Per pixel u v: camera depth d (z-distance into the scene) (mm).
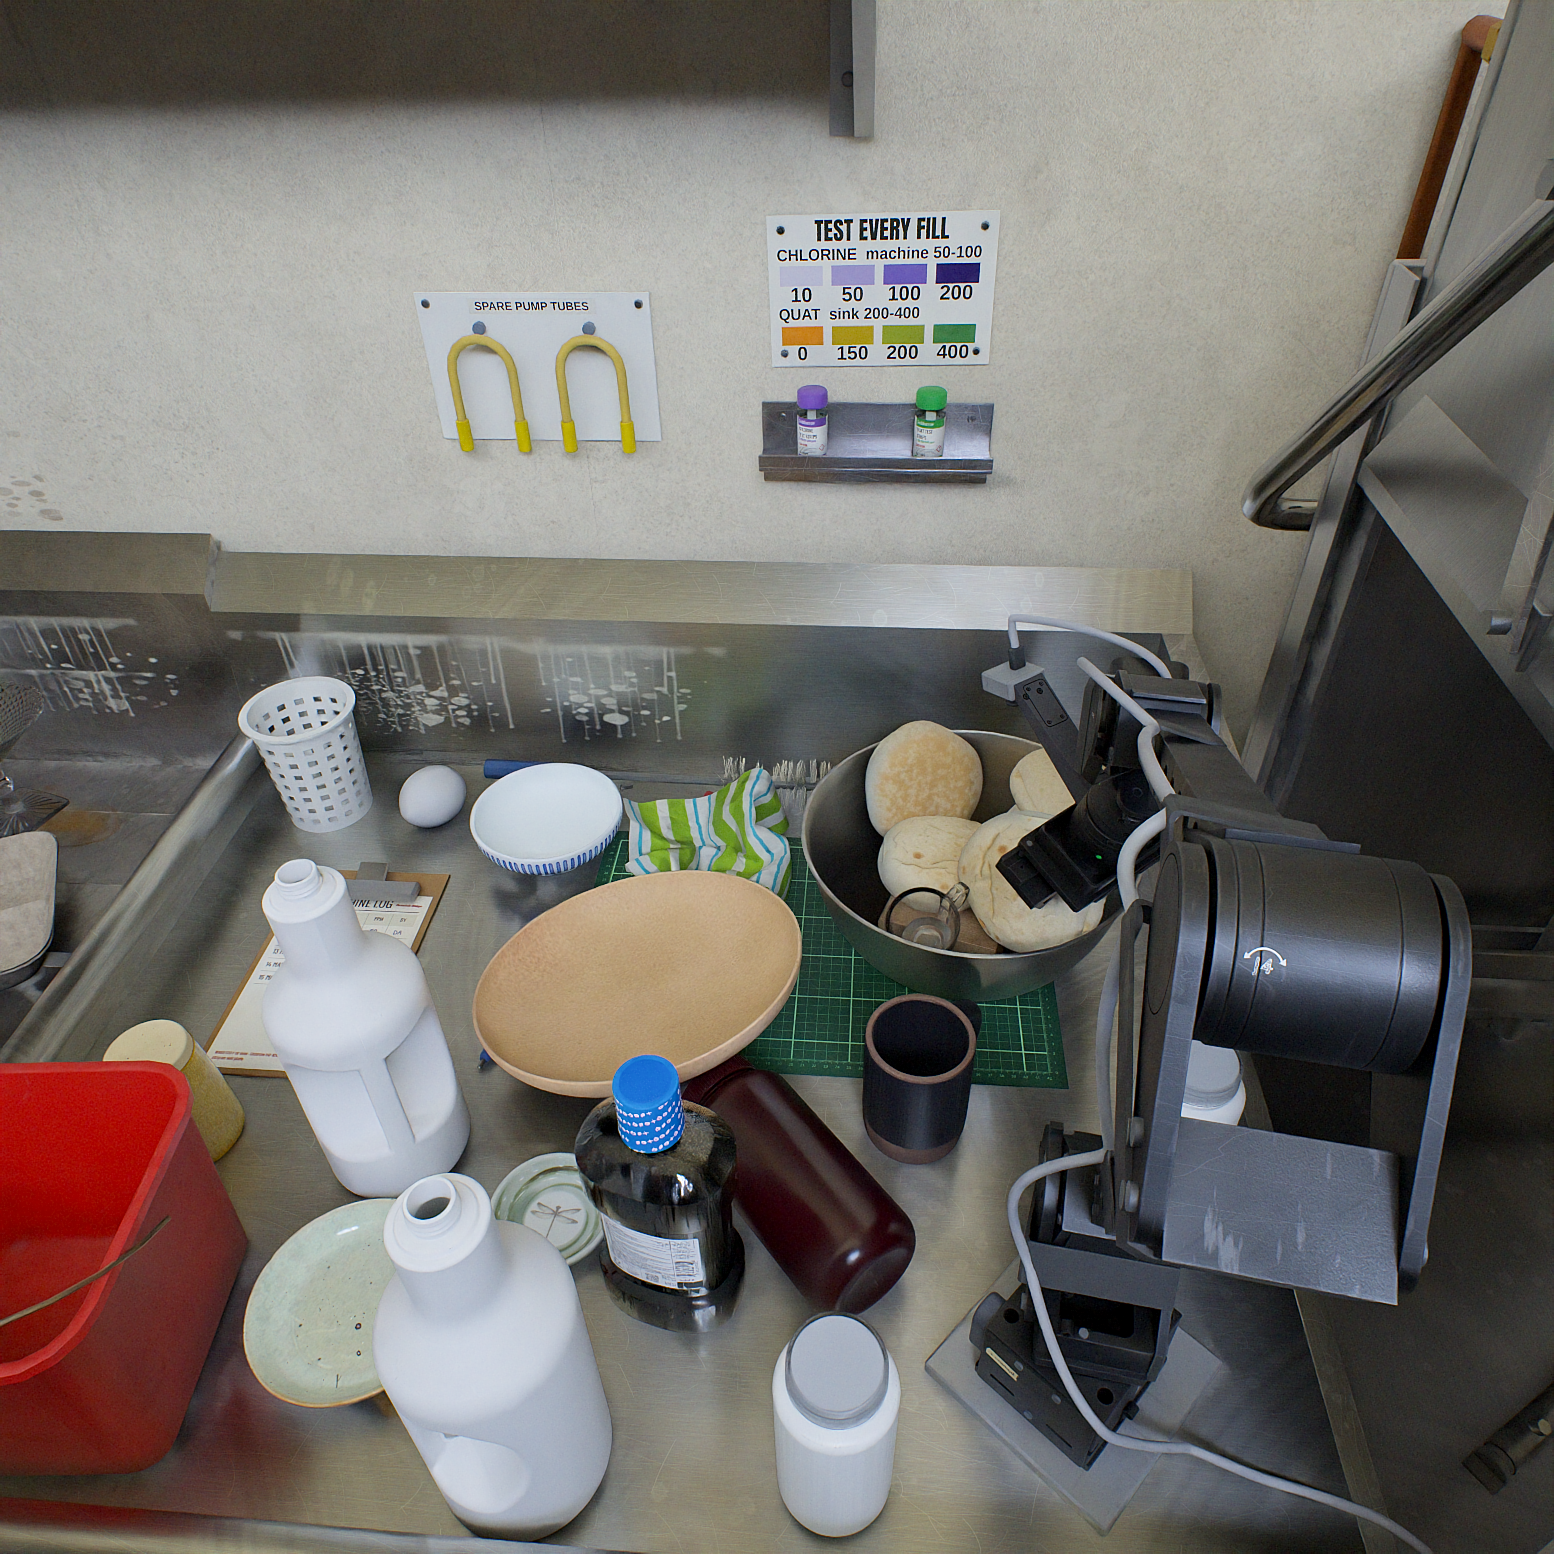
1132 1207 361
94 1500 733
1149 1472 731
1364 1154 355
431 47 926
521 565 1194
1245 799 495
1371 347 745
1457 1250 957
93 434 1169
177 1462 749
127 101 970
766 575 1173
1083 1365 699
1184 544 1147
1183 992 348
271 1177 911
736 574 1175
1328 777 969
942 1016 894
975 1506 719
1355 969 335
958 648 1165
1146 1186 355
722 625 1171
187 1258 758
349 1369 778
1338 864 354
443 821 1215
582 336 1041
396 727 1292
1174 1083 351
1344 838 1009
